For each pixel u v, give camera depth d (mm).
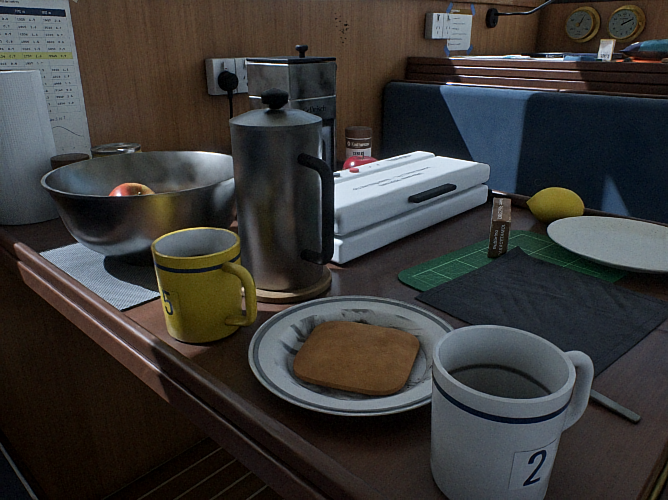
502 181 1397
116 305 571
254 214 556
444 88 1446
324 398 404
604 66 1270
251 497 1245
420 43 1676
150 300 586
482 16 1894
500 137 1367
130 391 1224
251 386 443
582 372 348
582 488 342
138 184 716
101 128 1025
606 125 1187
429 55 1726
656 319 541
